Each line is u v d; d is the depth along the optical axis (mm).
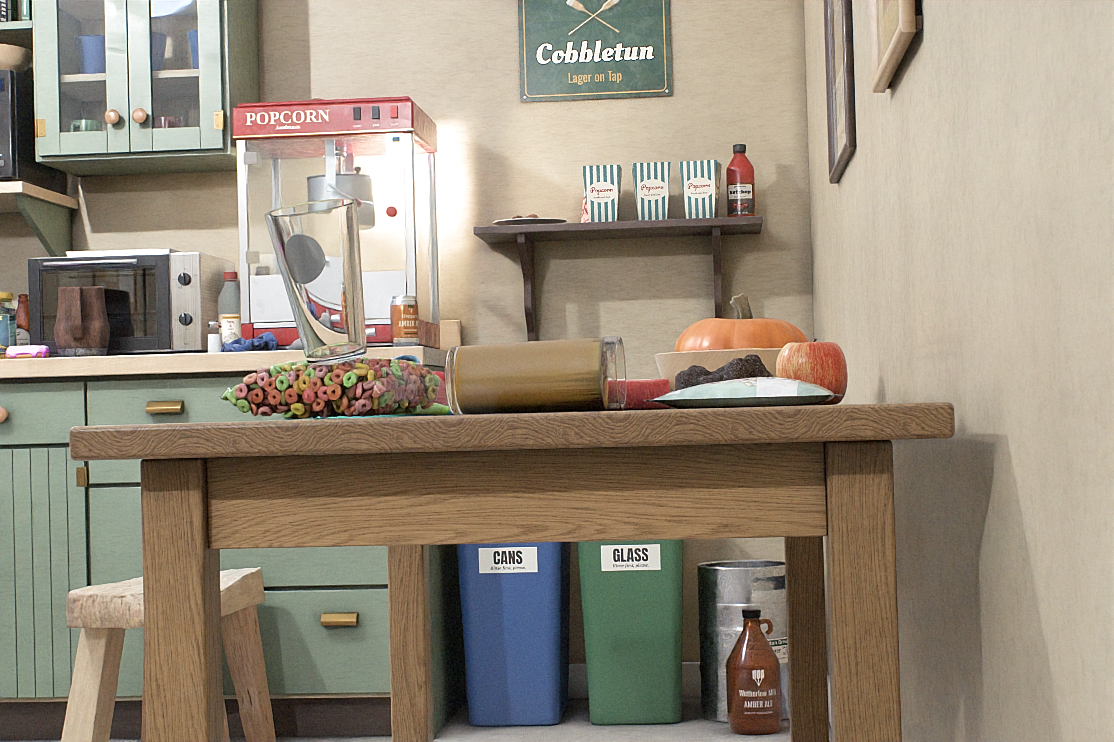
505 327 4803
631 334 4772
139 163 4685
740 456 1673
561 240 4774
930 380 2124
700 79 4767
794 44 4746
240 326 4509
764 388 1690
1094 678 1218
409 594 2936
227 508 1716
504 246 4806
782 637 4345
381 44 4846
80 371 4253
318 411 1784
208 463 1718
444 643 4442
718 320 2775
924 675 2285
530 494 1690
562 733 4249
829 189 3908
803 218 4736
